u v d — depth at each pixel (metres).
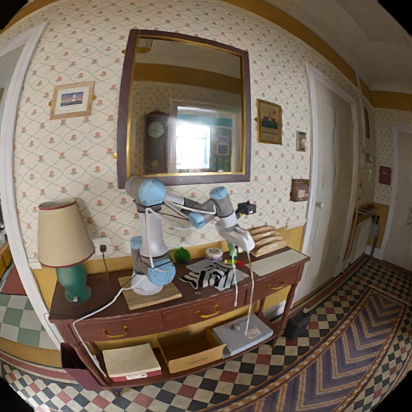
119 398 0.680
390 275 1.712
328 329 1.256
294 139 1.232
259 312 1.362
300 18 1.055
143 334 0.664
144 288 0.694
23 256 0.624
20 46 0.352
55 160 0.671
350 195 1.834
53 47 0.493
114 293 0.707
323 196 1.531
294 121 1.205
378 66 1.280
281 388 0.791
